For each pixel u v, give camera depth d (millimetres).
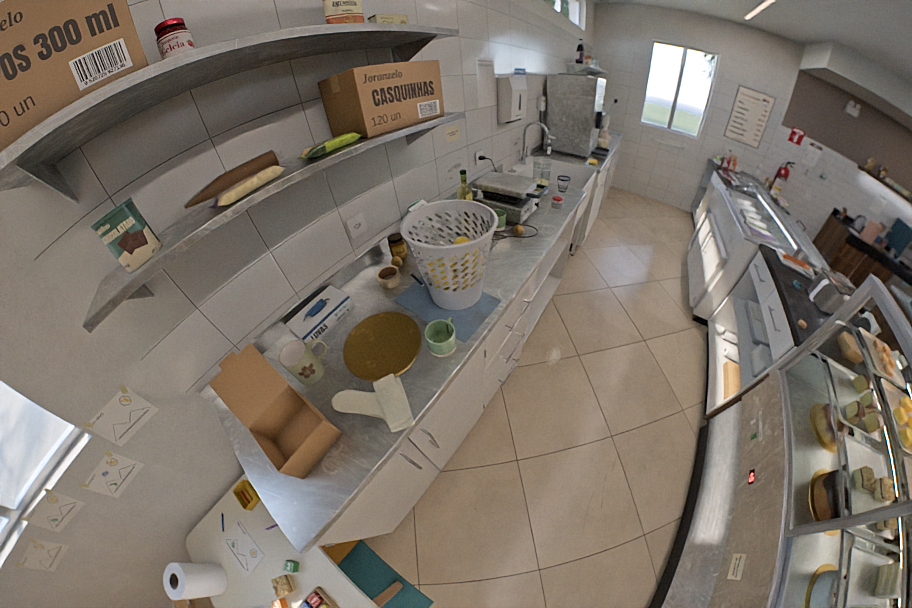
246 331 769
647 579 731
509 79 1251
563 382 1591
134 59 155
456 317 879
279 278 817
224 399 537
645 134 2829
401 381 733
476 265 748
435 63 658
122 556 356
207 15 281
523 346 1816
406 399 689
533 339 1847
